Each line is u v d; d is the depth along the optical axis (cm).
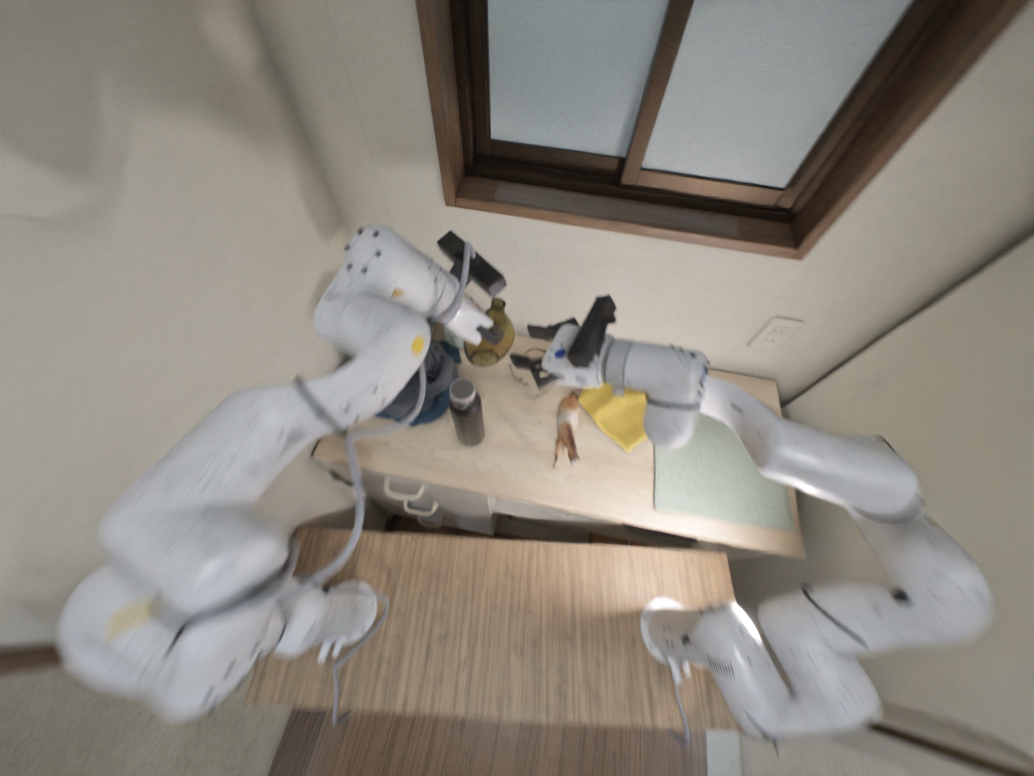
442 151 69.9
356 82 63.7
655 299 92.8
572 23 60.1
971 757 53.5
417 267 43.6
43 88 37.2
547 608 86.5
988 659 57.3
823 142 63.7
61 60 38.1
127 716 130.3
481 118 74.0
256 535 30.7
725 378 109.3
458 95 68.7
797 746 132.2
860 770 129.6
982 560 60.4
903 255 71.2
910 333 79.9
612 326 104.3
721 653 58.2
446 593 87.3
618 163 76.4
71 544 46.9
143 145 46.7
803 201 73.1
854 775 128.9
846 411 92.9
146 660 31.2
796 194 72.4
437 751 128.7
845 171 63.9
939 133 54.6
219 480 32.0
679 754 130.3
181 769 124.3
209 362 61.6
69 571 47.2
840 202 64.2
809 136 64.7
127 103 44.3
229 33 54.7
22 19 35.0
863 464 46.2
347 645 81.8
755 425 54.9
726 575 91.0
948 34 49.0
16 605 42.5
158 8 45.5
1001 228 63.8
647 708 78.1
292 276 77.0
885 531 50.0
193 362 58.8
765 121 64.1
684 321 97.3
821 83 58.5
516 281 96.5
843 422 93.2
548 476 93.4
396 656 81.1
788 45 55.5
